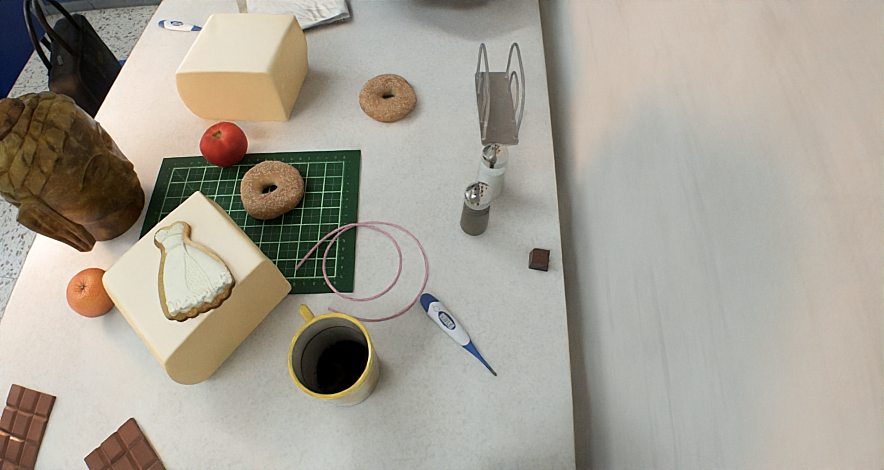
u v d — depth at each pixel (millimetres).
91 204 508
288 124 677
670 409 330
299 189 595
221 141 591
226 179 628
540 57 739
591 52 580
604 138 520
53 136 441
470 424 478
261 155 646
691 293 314
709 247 294
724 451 256
